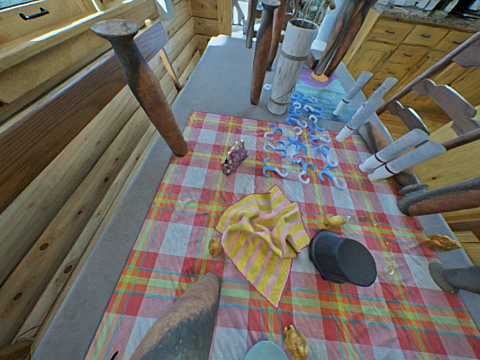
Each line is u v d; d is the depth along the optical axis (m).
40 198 0.616
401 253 0.355
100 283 0.278
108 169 0.918
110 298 0.269
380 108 0.844
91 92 0.512
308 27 0.419
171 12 1.219
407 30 1.394
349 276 0.231
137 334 0.248
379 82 1.818
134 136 1.104
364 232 0.374
